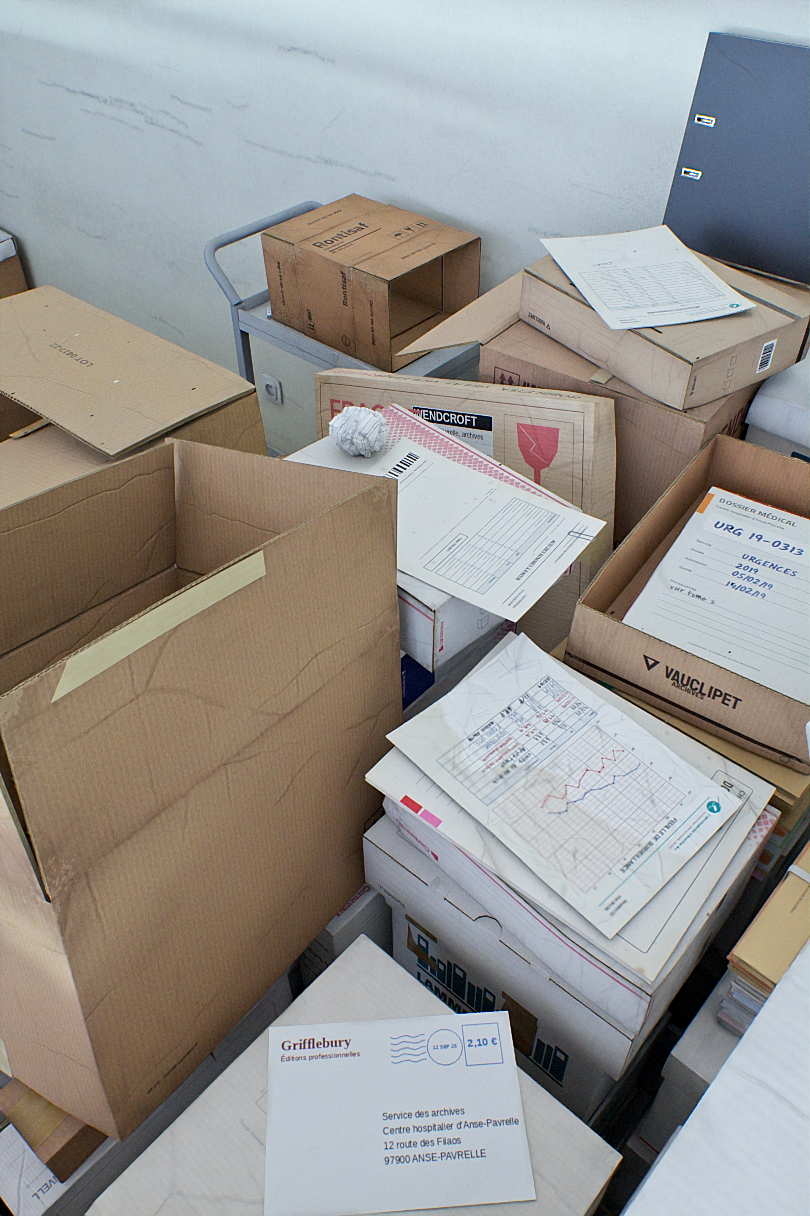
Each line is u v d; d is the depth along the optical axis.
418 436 1.277
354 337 1.952
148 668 0.743
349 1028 0.909
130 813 0.751
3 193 3.380
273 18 2.120
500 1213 0.797
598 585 1.122
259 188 2.448
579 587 1.356
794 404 1.349
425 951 1.158
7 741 0.637
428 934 1.109
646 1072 1.664
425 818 0.938
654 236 1.491
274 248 1.967
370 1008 0.923
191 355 1.389
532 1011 0.990
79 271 3.303
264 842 0.917
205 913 0.862
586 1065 1.006
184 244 2.799
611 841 0.921
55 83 2.815
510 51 1.775
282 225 1.994
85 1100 0.832
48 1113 0.907
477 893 0.969
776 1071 0.418
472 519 1.146
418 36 1.892
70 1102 0.853
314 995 0.933
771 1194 0.384
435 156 2.018
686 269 1.407
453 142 1.969
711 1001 1.006
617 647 1.071
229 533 1.141
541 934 0.904
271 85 2.231
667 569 1.168
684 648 1.071
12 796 1.075
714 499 1.269
